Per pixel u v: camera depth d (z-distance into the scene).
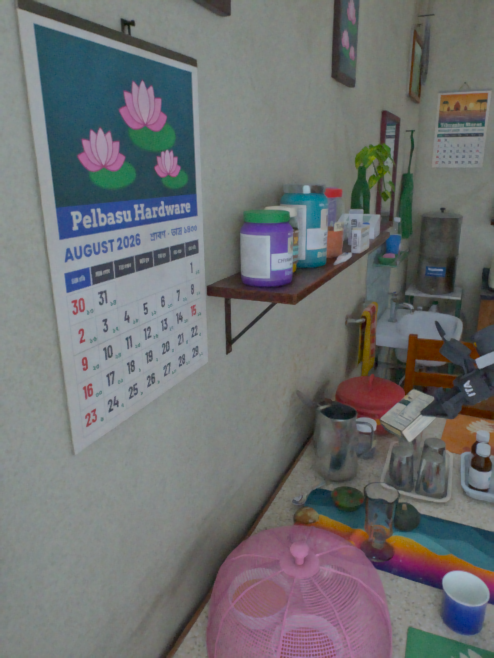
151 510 0.819
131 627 0.803
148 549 0.823
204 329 0.903
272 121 1.086
